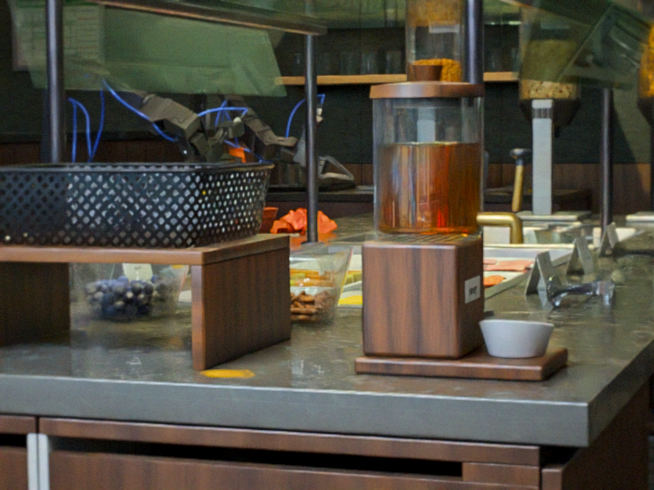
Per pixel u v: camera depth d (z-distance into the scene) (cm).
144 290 196.4
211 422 148.7
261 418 146.9
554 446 145.3
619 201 622.2
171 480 150.8
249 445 147.8
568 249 297.6
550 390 143.2
